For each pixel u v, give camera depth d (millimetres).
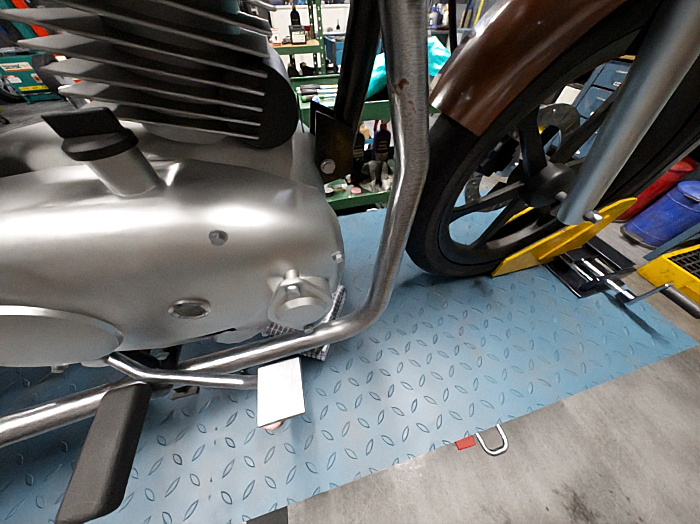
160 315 188
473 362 479
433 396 439
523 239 565
